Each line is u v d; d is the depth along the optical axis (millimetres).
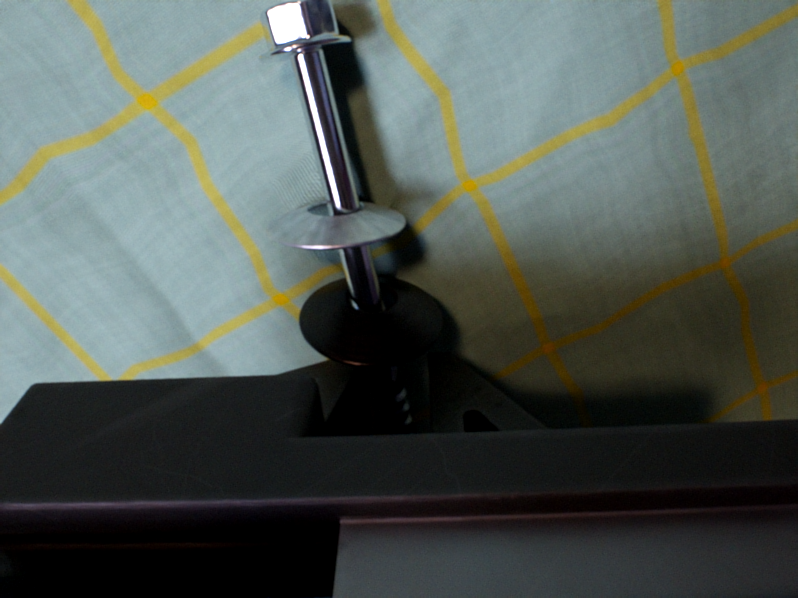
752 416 133
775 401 132
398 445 51
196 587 54
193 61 86
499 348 116
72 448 53
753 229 110
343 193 85
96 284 100
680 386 126
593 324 116
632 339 119
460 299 109
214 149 91
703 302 117
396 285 97
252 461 51
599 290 112
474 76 91
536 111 95
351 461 50
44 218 93
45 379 107
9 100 85
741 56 95
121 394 59
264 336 108
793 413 134
